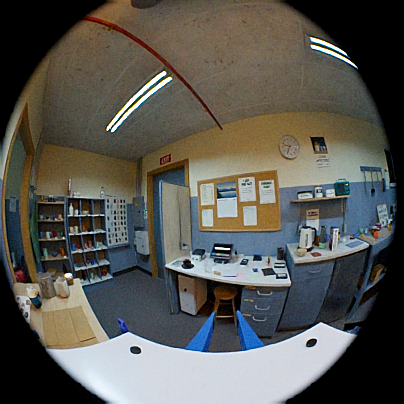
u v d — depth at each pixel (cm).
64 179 143.9
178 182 223.8
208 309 148.2
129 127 157.3
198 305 138.5
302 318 63.9
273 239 135.8
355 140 55.8
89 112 98.3
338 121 72.4
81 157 174.5
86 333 19.5
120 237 251.0
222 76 88.6
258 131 146.1
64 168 142.3
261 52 51.7
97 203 209.1
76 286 47.5
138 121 148.9
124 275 236.6
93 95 77.5
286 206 128.6
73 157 158.1
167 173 238.7
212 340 91.5
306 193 100.5
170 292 143.0
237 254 153.0
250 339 5.8
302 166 116.4
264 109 128.3
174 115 149.3
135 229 281.1
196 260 150.5
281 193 132.3
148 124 160.4
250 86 96.1
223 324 115.2
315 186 98.9
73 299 34.9
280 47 38.1
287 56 43.7
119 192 259.0
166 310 145.7
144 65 68.1
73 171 160.9
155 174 250.4
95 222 202.1
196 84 100.2
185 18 28.9
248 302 90.8
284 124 125.6
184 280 137.6
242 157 159.0
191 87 97.8
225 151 171.7
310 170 110.4
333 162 89.0
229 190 166.6
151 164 254.1
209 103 129.6
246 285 93.8
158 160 242.8
